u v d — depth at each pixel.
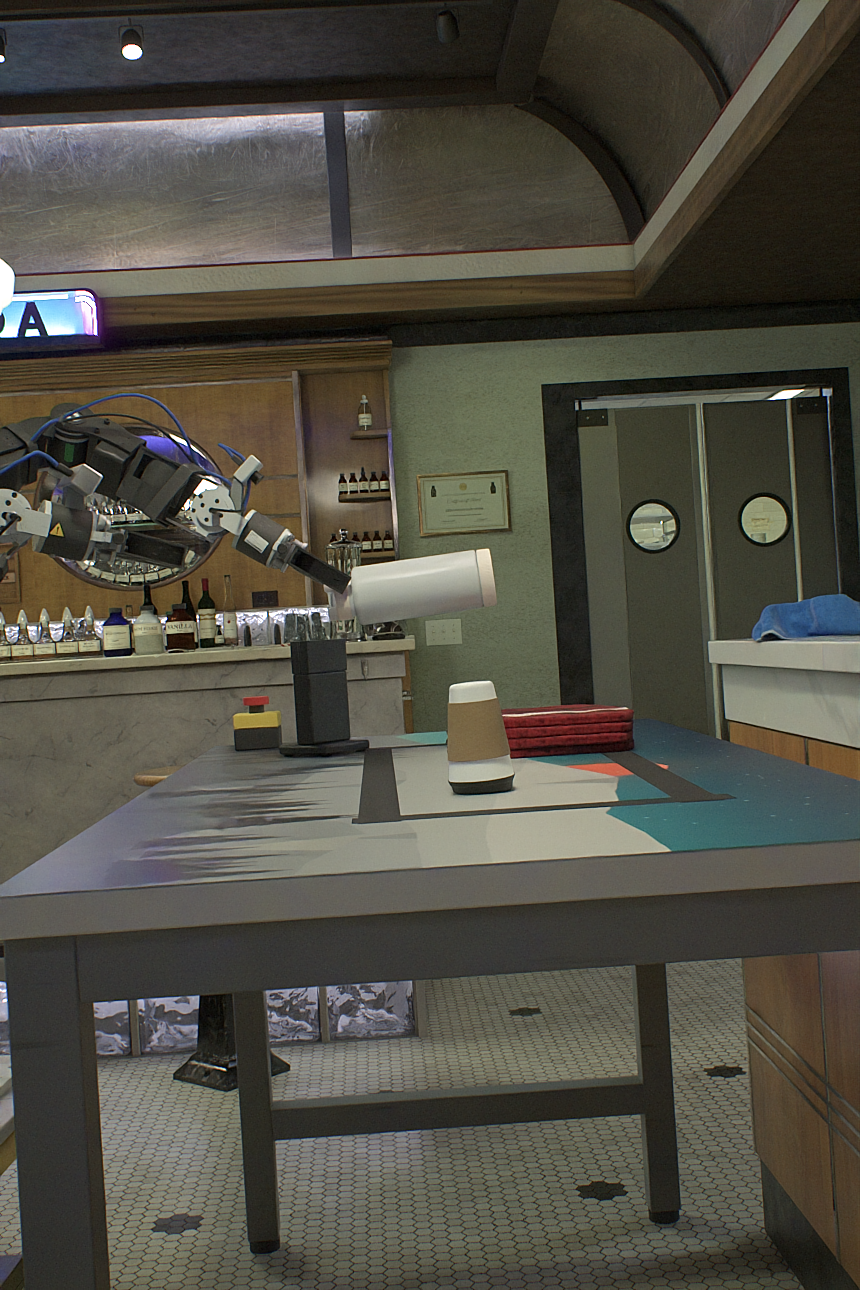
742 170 4.809
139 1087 3.372
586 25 5.433
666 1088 2.427
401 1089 3.234
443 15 5.015
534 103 6.081
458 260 6.576
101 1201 1.073
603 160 6.447
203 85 5.866
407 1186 2.663
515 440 6.917
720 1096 3.054
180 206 6.506
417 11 5.297
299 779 1.768
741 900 1.053
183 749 3.831
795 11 4.126
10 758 3.814
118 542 1.574
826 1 3.866
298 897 1.034
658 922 1.052
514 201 6.593
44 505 1.625
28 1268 1.038
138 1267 2.386
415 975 1.047
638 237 6.488
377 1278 2.289
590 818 1.246
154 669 3.817
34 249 6.552
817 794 1.313
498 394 6.915
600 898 1.041
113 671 3.813
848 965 1.832
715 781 1.468
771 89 4.367
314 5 5.050
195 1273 2.349
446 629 6.897
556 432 6.918
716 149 5.069
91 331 6.483
